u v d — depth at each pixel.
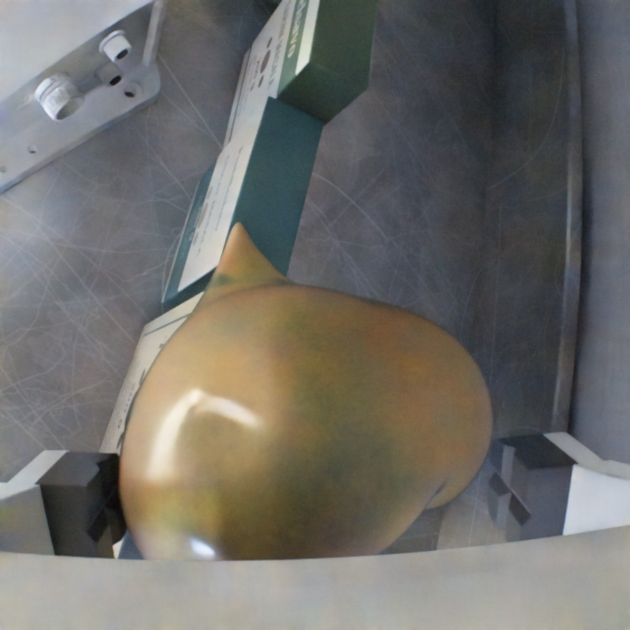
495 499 0.094
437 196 0.452
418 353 0.079
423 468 0.070
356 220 0.407
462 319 0.449
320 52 0.238
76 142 0.307
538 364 0.374
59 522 0.078
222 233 0.226
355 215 0.407
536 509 0.081
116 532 0.090
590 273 0.384
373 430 0.067
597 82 0.418
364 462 0.065
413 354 0.078
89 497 0.078
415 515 0.072
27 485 0.076
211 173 0.307
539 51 0.457
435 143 0.459
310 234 0.386
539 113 0.440
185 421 0.071
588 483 0.076
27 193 0.295
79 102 0.273
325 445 0.064
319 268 0.387
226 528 0.065
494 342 0.422
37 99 0.260
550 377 0.361
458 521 0.398
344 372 0.071
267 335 0.076
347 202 0.405
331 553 0.066
